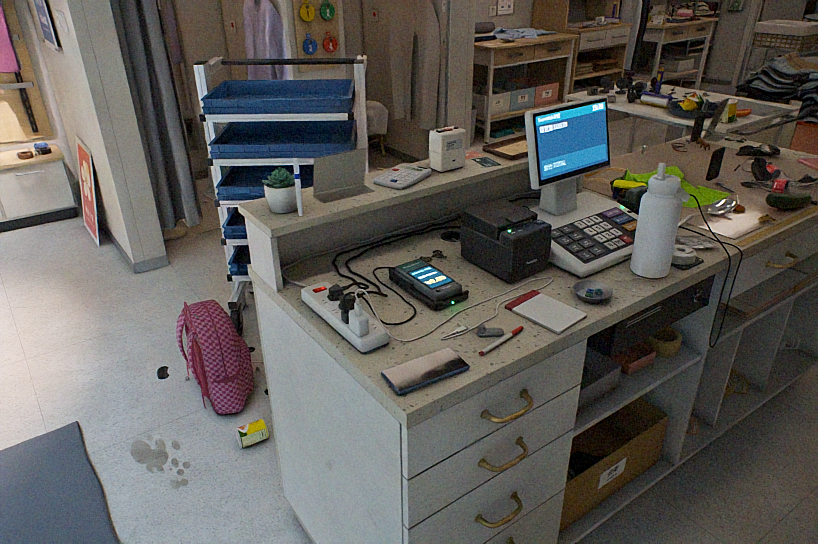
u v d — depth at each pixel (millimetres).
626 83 3672
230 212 2856
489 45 5334
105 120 3105
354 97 2698
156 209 3419
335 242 1673
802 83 4669
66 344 2872
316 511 1709
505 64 5451
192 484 2116
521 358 1232
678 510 2004
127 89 3110
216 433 2334
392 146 5374
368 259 1623
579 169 1662
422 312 1385
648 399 2038
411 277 1451
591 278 1518
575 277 1523
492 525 1353
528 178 2038
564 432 1462
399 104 5013
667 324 1567
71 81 3391
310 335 1366
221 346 2309
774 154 2303
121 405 2485
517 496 1421
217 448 2264
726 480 2112
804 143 4488
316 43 3569
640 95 3583
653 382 1710
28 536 1941
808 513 1995
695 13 7233
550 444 1444
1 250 3766
